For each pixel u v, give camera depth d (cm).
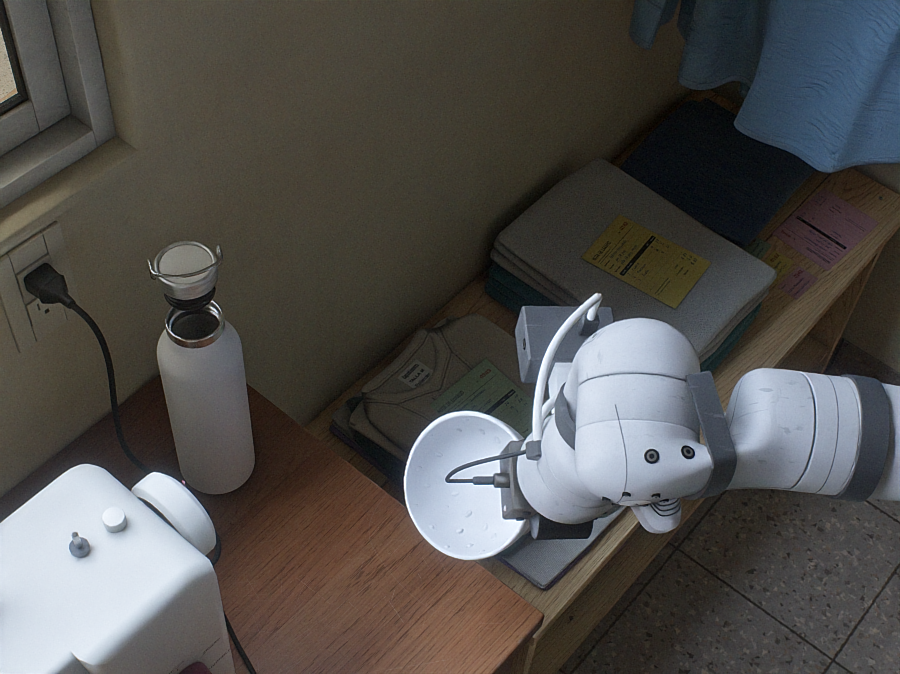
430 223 161.7
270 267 136.7
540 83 164.5
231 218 125.7
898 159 151.6
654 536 197.6
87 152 108.3
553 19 157.3
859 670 196.1
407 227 157.2
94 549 86.7
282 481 123.0
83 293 113.6
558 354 86.5
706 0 147.9
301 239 138.6
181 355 105.6
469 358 163.9
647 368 69.1
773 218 193.8
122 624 83.4
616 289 168.3
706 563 206.4
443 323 168.3
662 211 177.9
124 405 127.4
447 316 177.6
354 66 128.0
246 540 118.7
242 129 118.9
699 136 198.1
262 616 114.0
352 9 122.2
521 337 88.5
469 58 145.9
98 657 82.1
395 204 151.4
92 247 111.1
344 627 113.8
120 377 125.6
